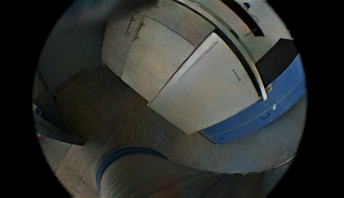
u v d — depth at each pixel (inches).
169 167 7.35
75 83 17.97
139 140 24.26
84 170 8.59
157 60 19.26
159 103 28.62
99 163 10.79
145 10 11.34
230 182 2.39
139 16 12.61
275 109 15.35
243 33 18.57
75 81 18.16
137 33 14.54
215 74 16.39
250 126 25.48
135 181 4.70
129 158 11.24
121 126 23.32
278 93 12.32
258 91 14.90
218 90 18.33
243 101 16.86
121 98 28.40
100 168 9.10
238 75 14.10
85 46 14.50
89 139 14.81
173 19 11.88
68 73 13.44
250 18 9.79
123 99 28.71
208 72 16.78
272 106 15.79
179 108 26.74
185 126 31.71
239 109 18.67
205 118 25.45
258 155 18.45
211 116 24.04
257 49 19.02
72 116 13.72
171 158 26.20
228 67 14.21
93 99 21.21
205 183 3.16
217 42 11.16
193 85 20.17
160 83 23.34
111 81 29.05
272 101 15.11
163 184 3.97
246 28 16.25
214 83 17.74
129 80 27.00
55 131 3.18
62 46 6.03
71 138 7.08
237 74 14.09
